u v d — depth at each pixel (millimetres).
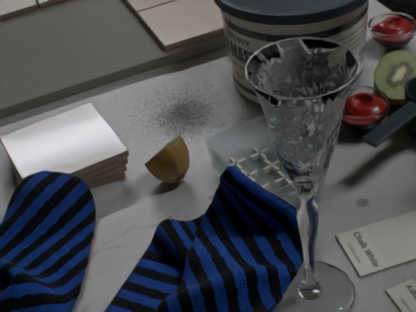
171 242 724
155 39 1048
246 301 676
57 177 801
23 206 788
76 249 754
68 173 808
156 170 805
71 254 749
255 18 842
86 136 858
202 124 902
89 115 890
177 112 927
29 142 861
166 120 918
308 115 553
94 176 827
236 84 943
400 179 789
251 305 673
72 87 980
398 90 866
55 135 866
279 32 848
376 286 681
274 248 721
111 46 1046
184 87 970
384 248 713
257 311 658
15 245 768
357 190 784
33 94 973
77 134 863
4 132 937
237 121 900
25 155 843
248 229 745
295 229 723
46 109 967
